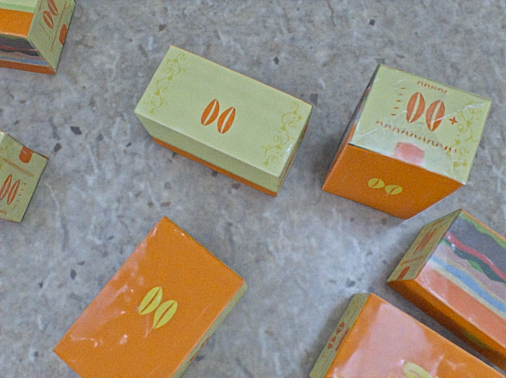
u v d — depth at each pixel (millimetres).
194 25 516
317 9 518
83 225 464
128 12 521
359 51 504
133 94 497
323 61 502
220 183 472
